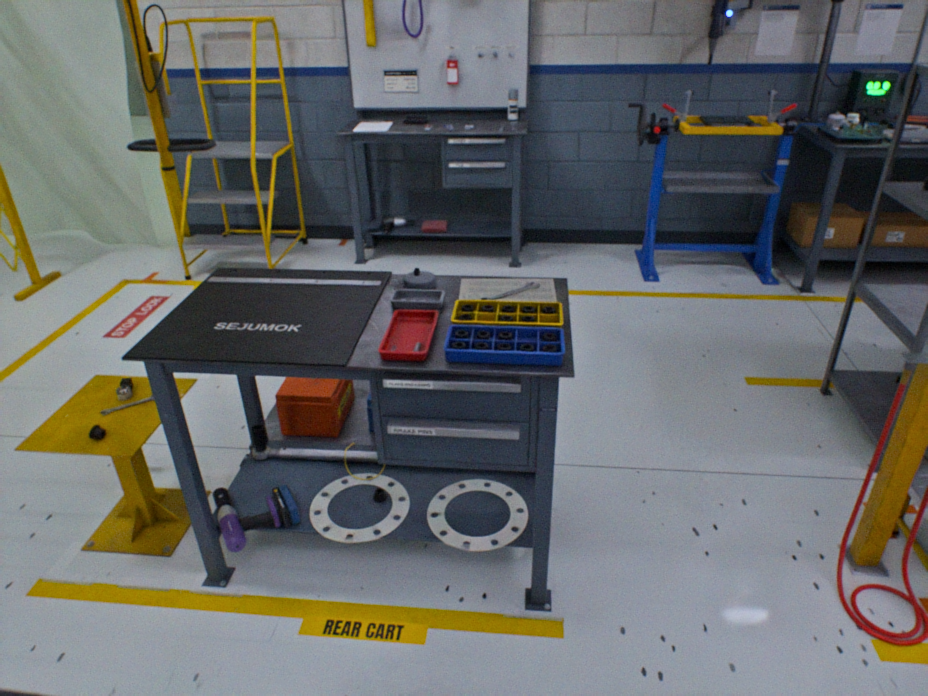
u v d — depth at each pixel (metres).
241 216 5.107
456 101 4.465
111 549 2.377
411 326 1.891
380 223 4.806
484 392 1.763
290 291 2.114
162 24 4.072
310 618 2.117
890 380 3.028
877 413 2.810
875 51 4.119
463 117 4.576
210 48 4.523
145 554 2.358
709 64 3.867
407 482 2.371
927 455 2.609
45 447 2.100
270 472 2.433
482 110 4.541
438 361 1.729
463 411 1.800
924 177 4.453
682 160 4.565
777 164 4.102
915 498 2.196
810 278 4.091
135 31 2.452
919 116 4.269
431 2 4.187
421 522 2.198
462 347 1.720
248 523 2.143
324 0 4.305
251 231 5.040
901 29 4.047
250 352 1.778
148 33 4.516
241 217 5.111
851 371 3.102
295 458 2.482
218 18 4.335
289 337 1.847
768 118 3.996
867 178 4.495
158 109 2.640
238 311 1.996
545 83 4.414
